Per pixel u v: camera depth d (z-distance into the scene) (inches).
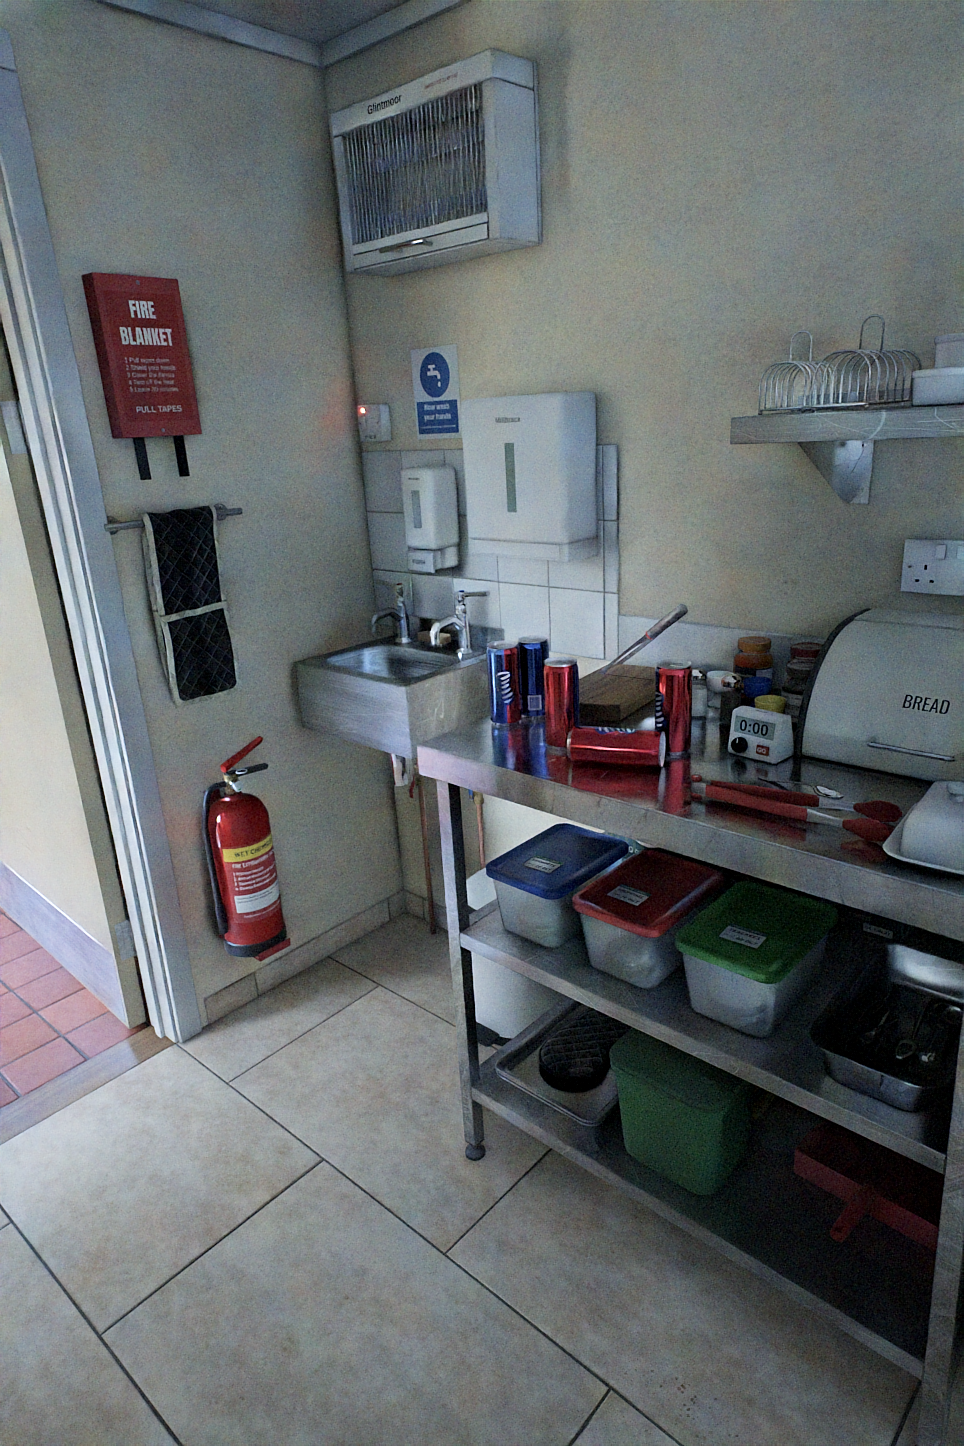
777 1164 61.66
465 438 76.60
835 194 57.23
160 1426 55.13
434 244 72.71
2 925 112.17
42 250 67.37
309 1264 64.61
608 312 69.75
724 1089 57.40
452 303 79.60
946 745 49.44
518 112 67.63
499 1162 72.17
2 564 80.54
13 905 110.68
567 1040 72.28
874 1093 47.98
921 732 50.27
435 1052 84.91
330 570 92.32
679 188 63.61
